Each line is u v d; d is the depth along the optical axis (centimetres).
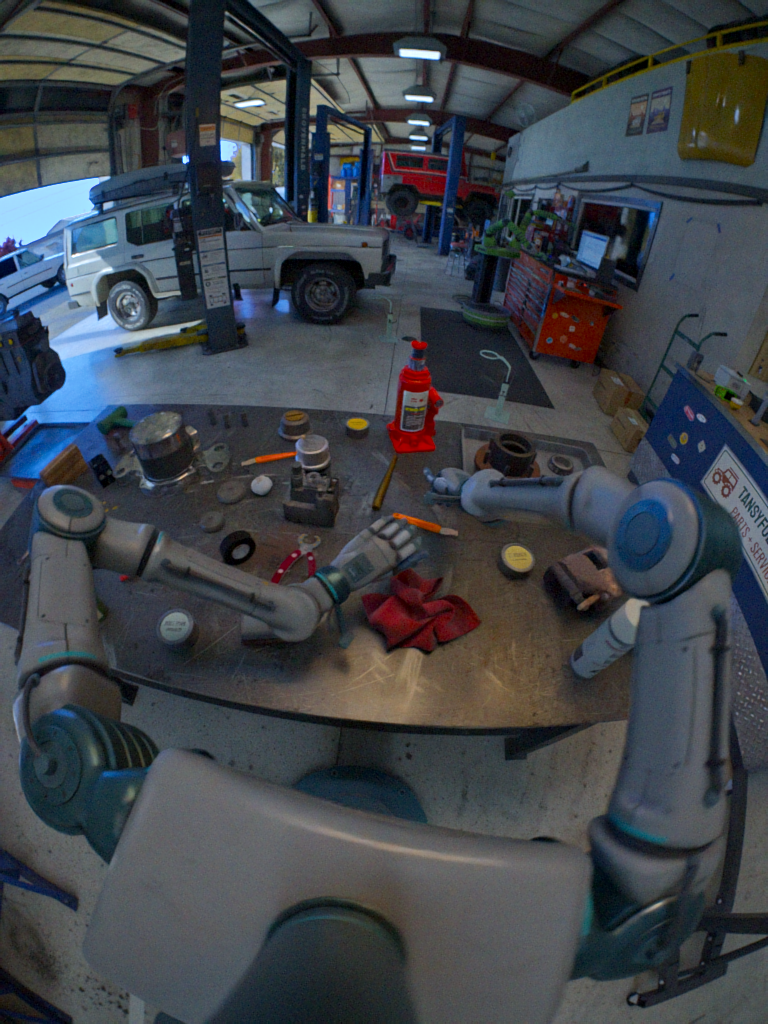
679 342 249.1
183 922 9.5
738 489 136.5
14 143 176.0
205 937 9.2
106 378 313.7
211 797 14.7
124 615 63.3
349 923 9.4
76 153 290.8
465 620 68.9
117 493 86.2
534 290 355.4
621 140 256.6
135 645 59.4
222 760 113.5
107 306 399.8
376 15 244.8
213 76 154.9
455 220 1243.7
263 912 10.8
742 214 139.8
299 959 5.8
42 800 13.4
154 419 82.7
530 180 581.3
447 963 9.3
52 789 14.1
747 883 60.1
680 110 147.2
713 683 16.5
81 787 15.0
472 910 11.5
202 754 22.5
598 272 298.2
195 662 59.1
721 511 20.8
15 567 66.1
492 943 10.0
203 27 110.7
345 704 57.0
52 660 21.0
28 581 27.7
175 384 300.2
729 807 91.0
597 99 268.4
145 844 12.1
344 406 280.4
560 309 326.3
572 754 120.6
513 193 318.5
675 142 175.8
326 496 77.5
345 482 93.9
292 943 7.1
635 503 24.2
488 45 299.8
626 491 28.1
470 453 105.4
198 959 8.1
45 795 13.6
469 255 883.3
